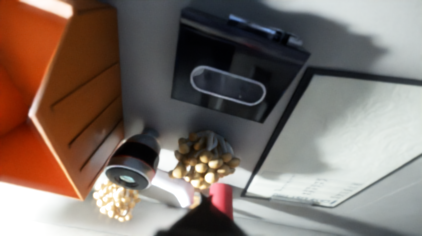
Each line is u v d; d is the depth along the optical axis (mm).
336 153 245
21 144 219
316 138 228
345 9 132
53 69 103
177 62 146
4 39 174
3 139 216
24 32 166
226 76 164
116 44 164
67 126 131
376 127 205
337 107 191
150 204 464
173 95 171
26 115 244
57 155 131
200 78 168
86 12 117
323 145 236
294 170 285
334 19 137
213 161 194
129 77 195
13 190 425
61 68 109
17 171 196
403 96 174
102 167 222
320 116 202
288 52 131
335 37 146
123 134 265
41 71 197
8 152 207
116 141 245
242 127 233
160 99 213
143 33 160
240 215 472
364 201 345
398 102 179
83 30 117
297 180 306
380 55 153
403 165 251
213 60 141
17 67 196
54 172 209
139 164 190
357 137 219
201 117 227
